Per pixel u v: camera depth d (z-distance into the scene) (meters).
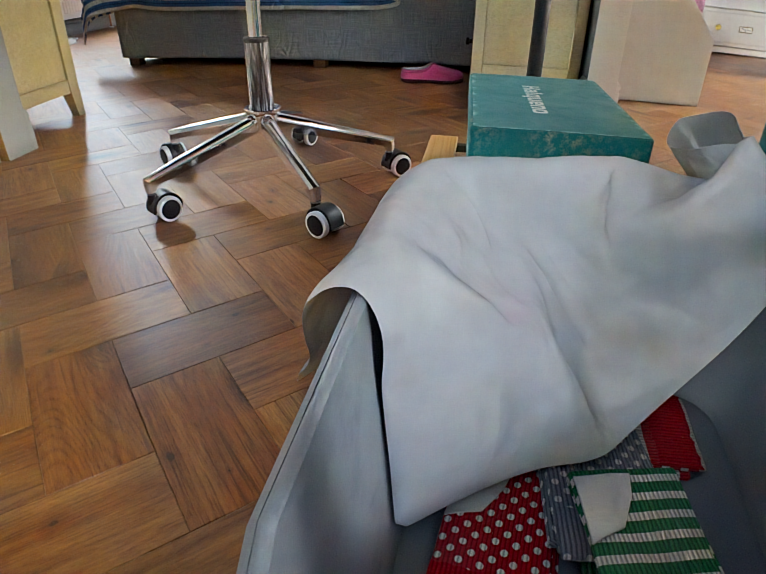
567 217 0.331
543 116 0.594
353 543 0.193
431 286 0.224
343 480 0.177
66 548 0.446
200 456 0.541
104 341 0.701
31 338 0.703
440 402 0.235
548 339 0.274
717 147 0.288
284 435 0.568
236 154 1.359
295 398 0.616
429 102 1.852
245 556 0.115
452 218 0.292
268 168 1.269
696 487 0.305
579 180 0.320
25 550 0.441
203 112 1.732
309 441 0.143
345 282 0.207
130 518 0.476
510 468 0.285
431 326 0.218
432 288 0.224
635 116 1.762
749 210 0.266
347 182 1.193
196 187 1.167
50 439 0.553
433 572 0.255
